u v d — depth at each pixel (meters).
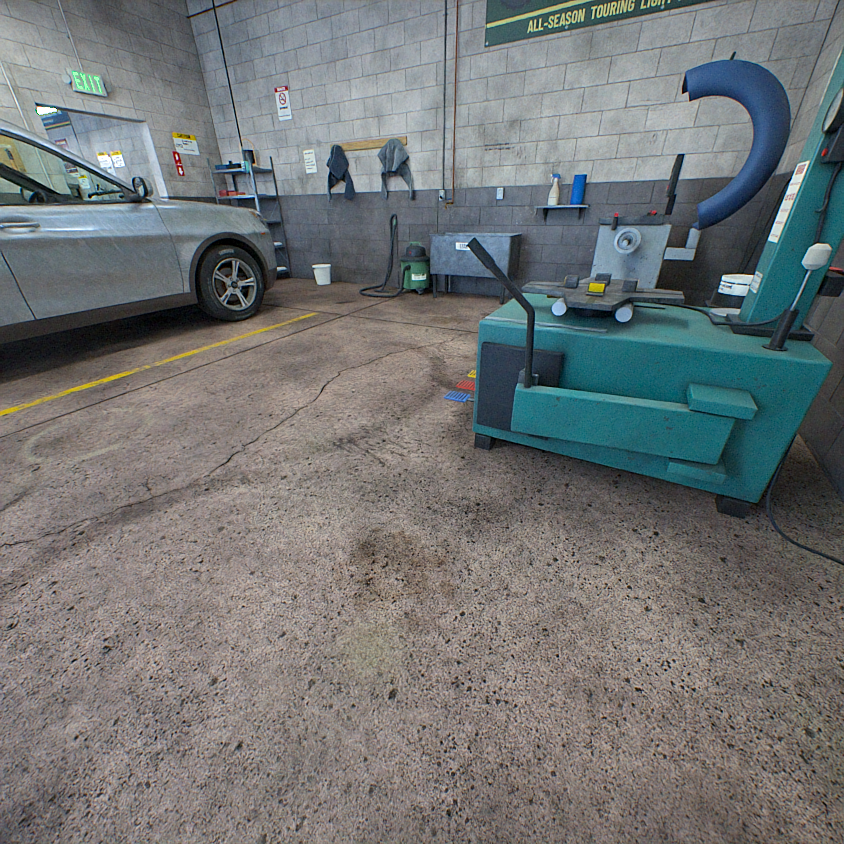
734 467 1.312
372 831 0.691
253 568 1.204
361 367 2.733
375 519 1.387
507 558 1.225
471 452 1.761
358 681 0.911
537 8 3.566
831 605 1.067
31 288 2.506
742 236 3.573
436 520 1.379
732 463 1.309
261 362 2.851
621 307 1.387
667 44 3.277
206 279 3.480
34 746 0.808
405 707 0.863
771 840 0.675
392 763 0.776
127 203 2.925
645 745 0.796
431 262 4.618
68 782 0.756
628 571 1.176
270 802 0.727
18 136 2.445
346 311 4.255
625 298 1.397
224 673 0.931
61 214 2.567
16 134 2.439
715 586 1.125
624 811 0.710
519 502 1.457
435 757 0.783
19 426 2.036
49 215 2.516
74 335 3.556
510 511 1.414
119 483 1.594
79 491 1.551
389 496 1.498
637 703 0.863
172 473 1.650
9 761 0.786
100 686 0.909
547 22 3.575
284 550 1.267
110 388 2.463
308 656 0.964
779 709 0.849
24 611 1.084
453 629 1.021
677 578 1.151
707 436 1.201
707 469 1.234
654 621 1.033
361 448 1.802
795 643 0.976
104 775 0.765
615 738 0.807
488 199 4.477
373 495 1.504
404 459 1.718
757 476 1.290
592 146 3.812
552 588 1.127
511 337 1.492
